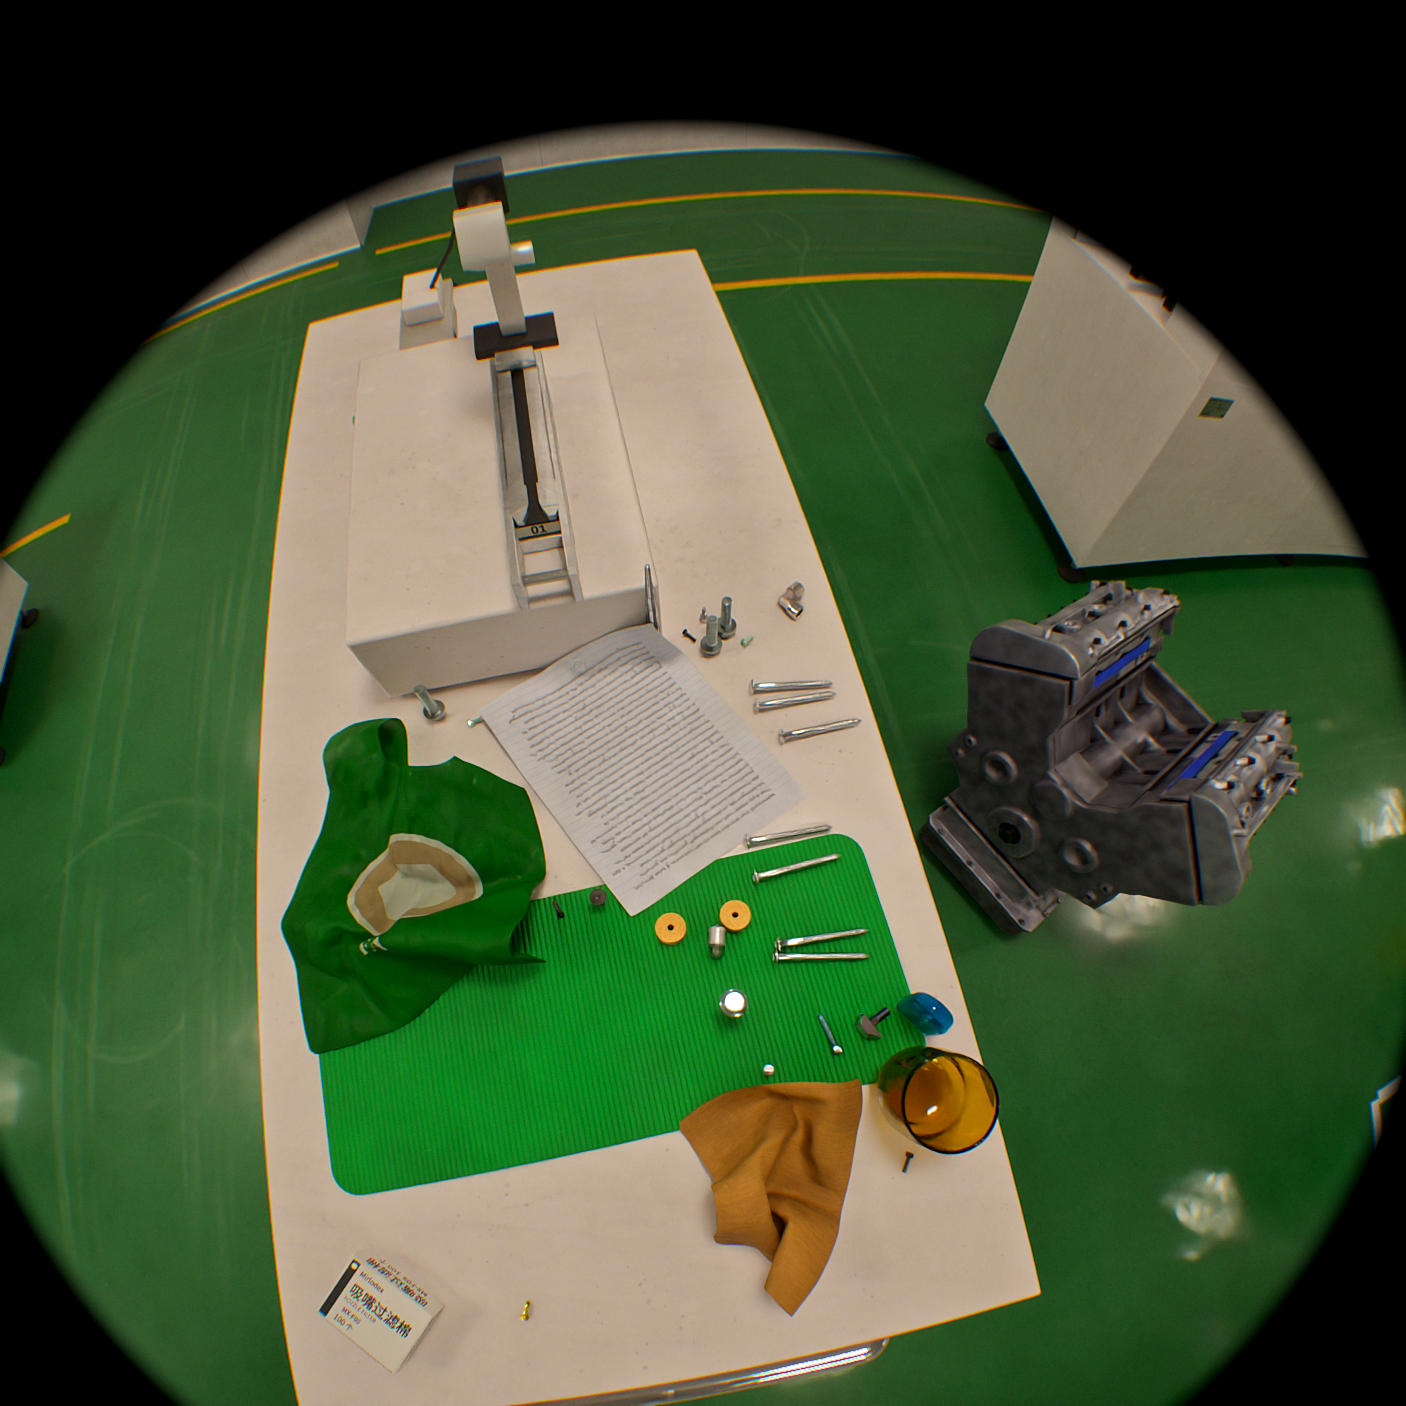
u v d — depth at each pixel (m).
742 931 0.600
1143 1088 1.471
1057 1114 1.462
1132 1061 1.491
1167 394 1.295
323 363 0.881
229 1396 1.285
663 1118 0.552
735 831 0.633
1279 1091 1.450
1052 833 1.303
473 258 0.495
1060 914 1.607
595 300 0.902
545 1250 0.524
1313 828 1.660
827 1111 0.517
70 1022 1.570
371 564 0.613
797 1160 0.541
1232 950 1.564
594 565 0.603
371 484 0.648
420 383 0.698
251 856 1.704
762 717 0.671
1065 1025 1.524
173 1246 1.398
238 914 1.654
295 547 0.762
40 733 1.856
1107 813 1.170
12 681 1.931
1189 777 1.142
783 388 2.207
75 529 2.146
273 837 0.643
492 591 0.597
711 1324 0.504
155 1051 1.546
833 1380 1.303
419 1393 0.488
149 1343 1.315
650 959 0.594
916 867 0.619
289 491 0.794
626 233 2.590
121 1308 1.340
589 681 0.684
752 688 0.667
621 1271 0.519
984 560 1.950
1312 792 1.694
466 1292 0.514
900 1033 0.569
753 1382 0.562
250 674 1.885
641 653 0.673
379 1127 0.554
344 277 2.586
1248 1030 1.500
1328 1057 1.466
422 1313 0.483
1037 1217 1.393
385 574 0.608
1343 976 1.529
